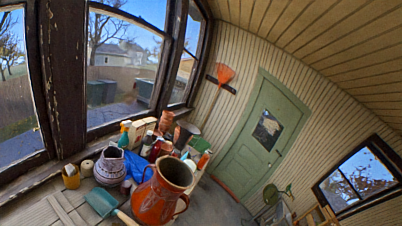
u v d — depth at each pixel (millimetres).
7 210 560
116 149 597
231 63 794
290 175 543
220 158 1715
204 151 1575
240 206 1556
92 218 569
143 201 444
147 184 444
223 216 1458
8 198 537
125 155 796
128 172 731
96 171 611
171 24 496
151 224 446
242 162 1394
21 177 618
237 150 1407
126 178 721
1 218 530
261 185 1144
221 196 1697
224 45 677
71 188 648
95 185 684
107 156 652
